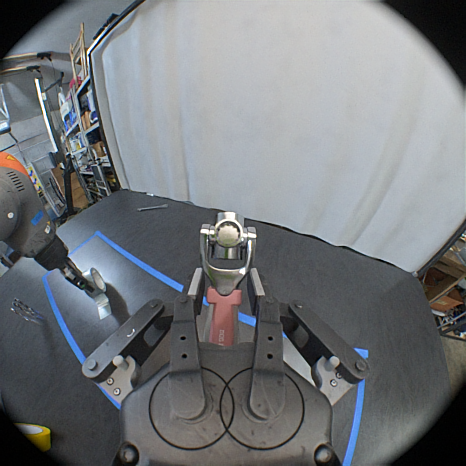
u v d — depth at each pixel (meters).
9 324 0.156
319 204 0.443
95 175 1.572
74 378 0.148
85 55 0.510
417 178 0.209
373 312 0.271
